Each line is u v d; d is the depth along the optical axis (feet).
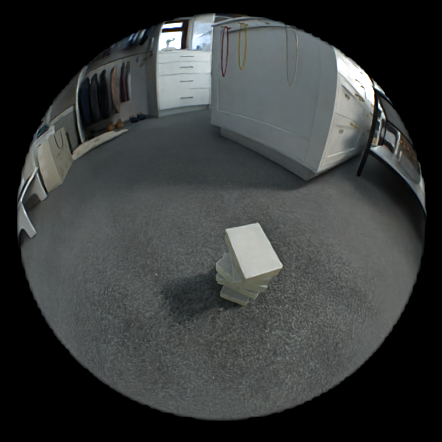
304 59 1.087
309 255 1.330
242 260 0.759
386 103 1.240
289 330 0.883
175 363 0.708
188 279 1.169
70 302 0.828
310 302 1.021
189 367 0.698
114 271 1.145
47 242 1.205
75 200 1.793
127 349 0.712
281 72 1.487
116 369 0.548
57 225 1.425
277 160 2.519
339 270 1.198
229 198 1.845
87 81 2.654
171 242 1.401
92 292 0.967
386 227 1.587
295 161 2.235
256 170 2.327
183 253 1.330
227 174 2.209
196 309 1.007
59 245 1.221
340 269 1.204
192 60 4.294
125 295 1.015
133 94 5.349
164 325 0.900
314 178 2.304
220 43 1.800
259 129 2.345
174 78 4.573
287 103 1.733
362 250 1.336
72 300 0.850
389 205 2.015
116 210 1.662
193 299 1.059
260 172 2.292
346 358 0.578
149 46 3.313
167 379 0.602
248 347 0.816
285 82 1.551
